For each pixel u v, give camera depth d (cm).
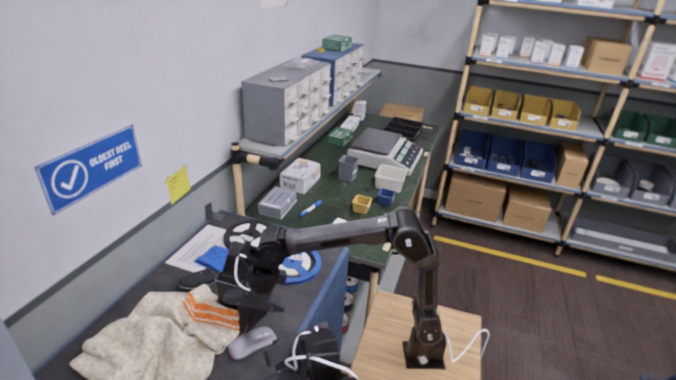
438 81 297.9
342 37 192.7
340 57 177.0
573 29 254.1
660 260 262.3
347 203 169.9
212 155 135.0
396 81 308.5
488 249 287.7
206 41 119.1
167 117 110.6
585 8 210.1
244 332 94.7
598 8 208.2
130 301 104.2
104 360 87.2
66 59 79.4
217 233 131.5
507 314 234.7
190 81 116.3
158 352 87.5
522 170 264.2
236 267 79.7
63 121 81.8
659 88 216.1
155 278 112.1
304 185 172.4
